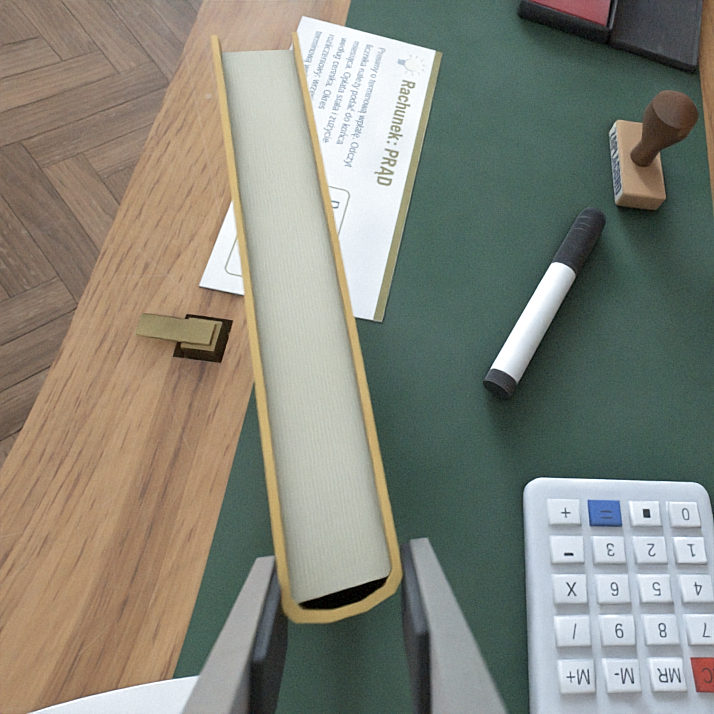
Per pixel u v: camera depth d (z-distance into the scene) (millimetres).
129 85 1258
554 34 492
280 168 153
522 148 437
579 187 432
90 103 1223
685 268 420
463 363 359
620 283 405
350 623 293
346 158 403
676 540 325
